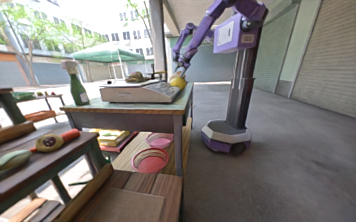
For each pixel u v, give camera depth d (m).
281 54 3.709
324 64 2.436
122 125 0.551
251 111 2.461
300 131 1.624
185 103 0.529
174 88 0.703
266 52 4.531
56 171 0.325
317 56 2.596
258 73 5.099
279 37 3.821
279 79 3.804
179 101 0.570
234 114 1.290
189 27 1.208
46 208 0.689
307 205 0.761
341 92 2.136
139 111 0.490
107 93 0.560
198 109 2.746
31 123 0.489
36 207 0.698
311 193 0.831
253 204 0.781
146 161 0.917
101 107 0.528
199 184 0.935
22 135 0.464
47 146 0.348
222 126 1.365
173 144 1.122
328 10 2.388
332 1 2.321
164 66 3.854
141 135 1.311
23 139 0.433
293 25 3.266
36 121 1.825
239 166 1.090
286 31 3.537
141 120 0.519
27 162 0.313
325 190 0.847
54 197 0.887
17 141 0.421
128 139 1.337
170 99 0.511
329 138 1.440
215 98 3.727
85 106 0.558
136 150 1.060
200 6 4.328
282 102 2.982
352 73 1.996
